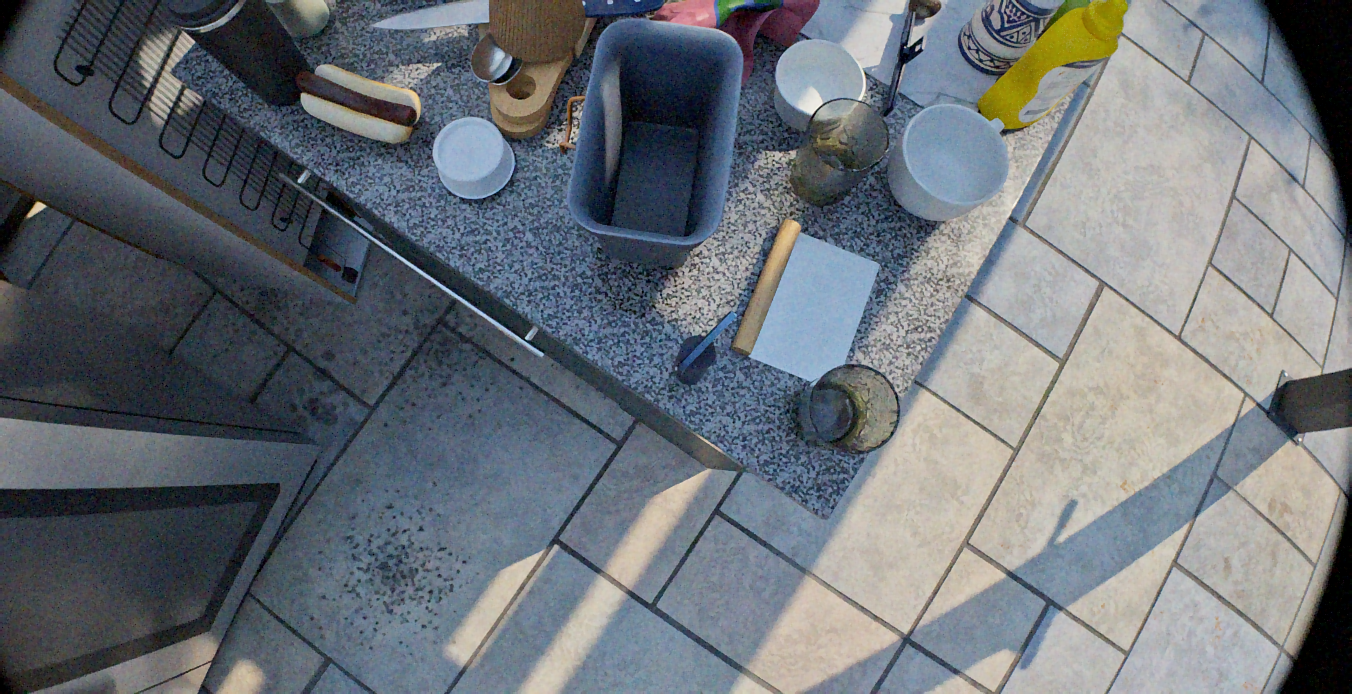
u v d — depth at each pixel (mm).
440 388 1556
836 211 670
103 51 738
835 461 625
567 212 666
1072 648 1463
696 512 1512
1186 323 1611
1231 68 1766
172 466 968
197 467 1034
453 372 1563
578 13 616
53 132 688
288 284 1479
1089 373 1582
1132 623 1473
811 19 708
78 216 1187
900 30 707
